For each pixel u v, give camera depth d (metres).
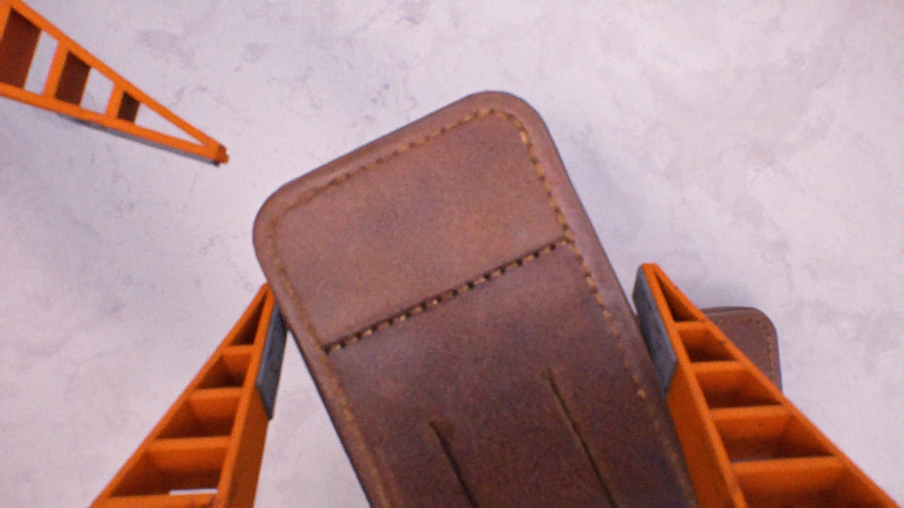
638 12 0.387
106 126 0.149
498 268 0.170
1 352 0.382
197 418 0.155
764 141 0.387
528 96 0.386
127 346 0.382
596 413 0.171
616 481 0.171
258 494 0.382
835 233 0.387
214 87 0.384
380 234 0.170
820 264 0.386
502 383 0.171
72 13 0.384
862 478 0.130
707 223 0.386
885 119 0.388
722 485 0.132
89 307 0.382
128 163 0.383
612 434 0.171
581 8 0.387
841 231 0.387
